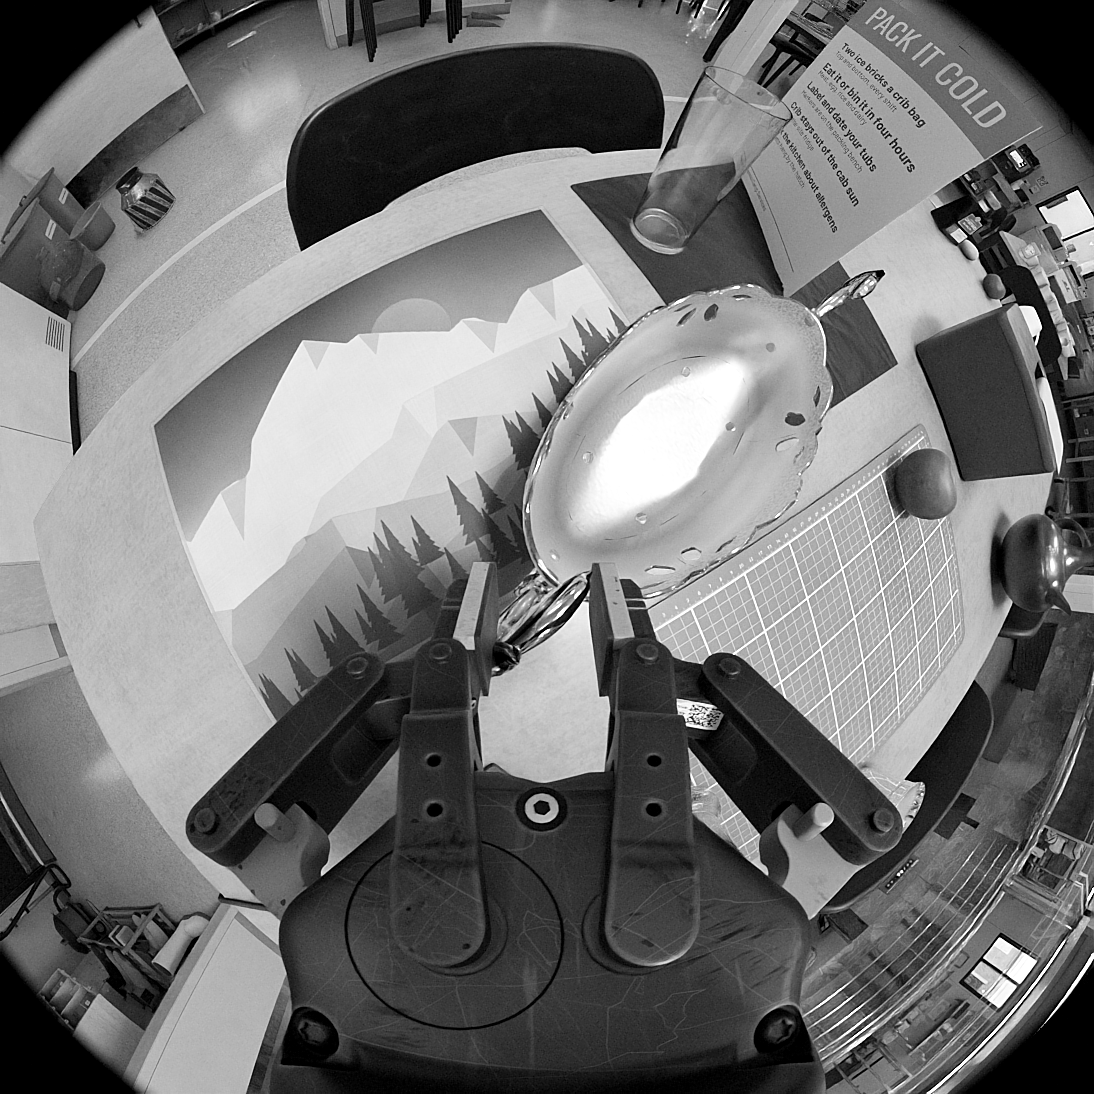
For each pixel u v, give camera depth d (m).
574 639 0.254
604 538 0.218
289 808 0.055
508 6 0.786
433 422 0.235
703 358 0.226
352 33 0.606
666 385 0.229
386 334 0.228
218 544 0.213
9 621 0.393
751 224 0.271
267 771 0.055
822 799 0.052
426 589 0.238
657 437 0.231
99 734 0.741
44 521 0.170
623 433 0.227
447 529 0.239
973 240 0.886
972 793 0.947
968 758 0.310
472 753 0.064
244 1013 0.400
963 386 0.268
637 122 0.304
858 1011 0.431
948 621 0.324
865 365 0.294
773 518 0.171
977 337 0.217
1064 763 0.478
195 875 0.804
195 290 0.784
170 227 0.717
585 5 0.924
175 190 0.687
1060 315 0.546
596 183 0.247
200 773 0.210
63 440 0.585
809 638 0.281
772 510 0.177
